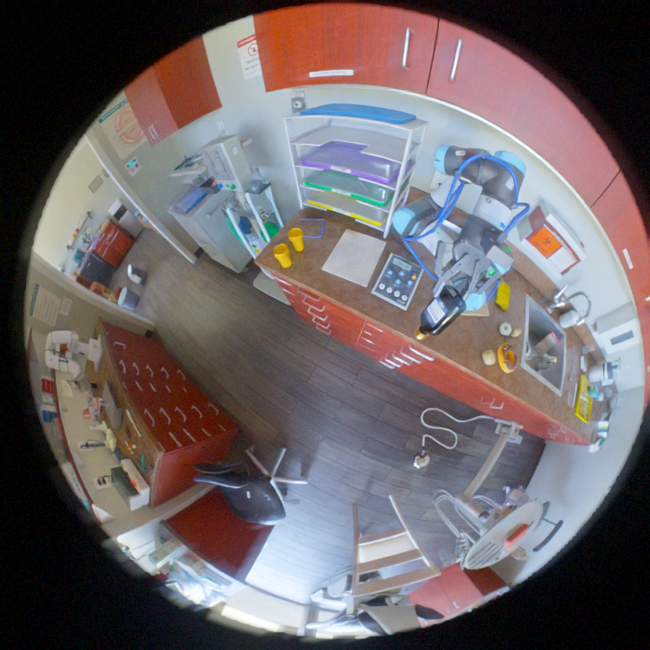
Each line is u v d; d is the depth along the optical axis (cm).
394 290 54.0
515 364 43.5
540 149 9.0
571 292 41.9
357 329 82.8
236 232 79.8
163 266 174.3
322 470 110.4
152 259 181.5
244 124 52.6
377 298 55.2
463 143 33.3
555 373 48.7
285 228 65.1
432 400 126.4
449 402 125.1
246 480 57.2
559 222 24.7
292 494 102.2
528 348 64.1
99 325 55.3
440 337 51.2
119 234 157.1
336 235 63.3
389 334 66.9
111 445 29.3
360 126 43.2
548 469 66.5
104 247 132.6
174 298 157.4
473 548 23.3
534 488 66.4
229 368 135.0
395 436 118.6
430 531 82.0
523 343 49.6
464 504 70.3
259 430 119.8
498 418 104.3
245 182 58.1
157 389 74.2
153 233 204.4
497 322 52.5
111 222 125.7
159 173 73.5
